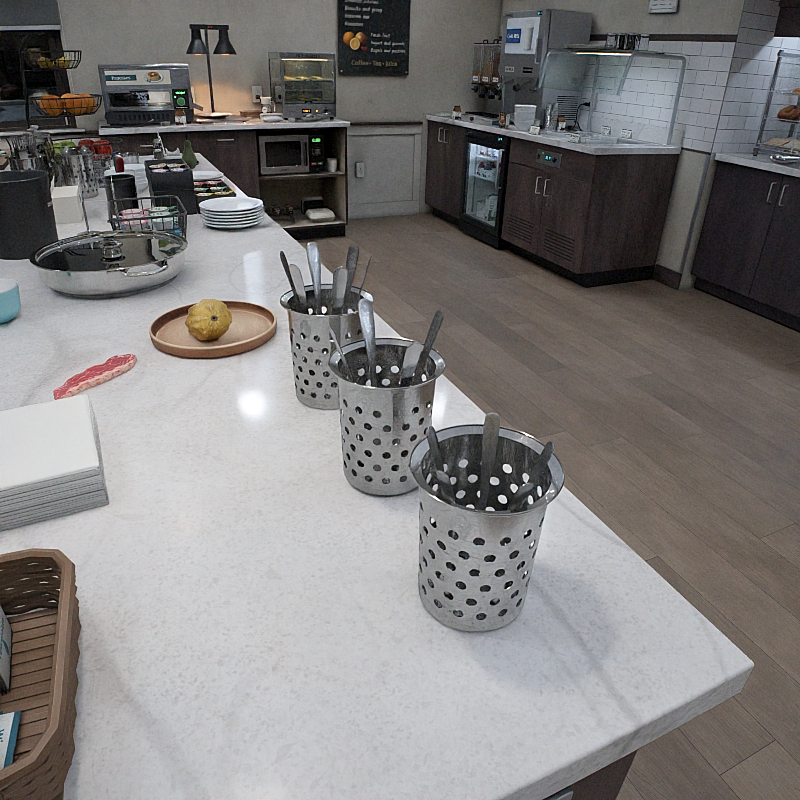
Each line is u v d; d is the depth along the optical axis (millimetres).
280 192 4977
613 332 3267
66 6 3809
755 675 1424
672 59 3422
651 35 3704
